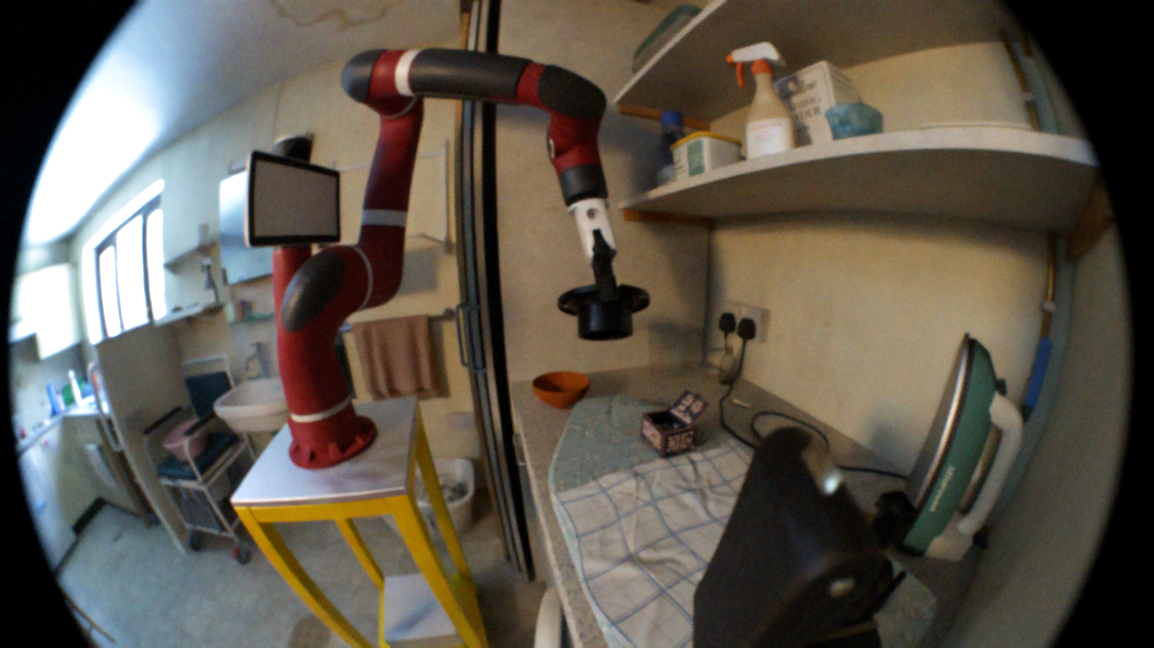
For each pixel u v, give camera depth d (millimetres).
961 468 156
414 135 522
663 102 629
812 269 529
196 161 673
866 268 402
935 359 284
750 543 118
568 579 282
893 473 330
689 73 472
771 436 135
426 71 323
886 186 227
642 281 829
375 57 300
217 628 406
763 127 319
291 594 774
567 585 274
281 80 728
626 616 194
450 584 546
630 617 193
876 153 162
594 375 843
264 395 1092
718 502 307
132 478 540
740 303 740
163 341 780
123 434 411
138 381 568
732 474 353
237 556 762
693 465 380
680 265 843
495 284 1365
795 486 100
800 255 553
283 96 780
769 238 631
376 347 1220
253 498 332
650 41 493
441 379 1446
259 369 1154
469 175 697
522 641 827
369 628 763
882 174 200
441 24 808
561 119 399
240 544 808
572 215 546
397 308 1299
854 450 422
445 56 314
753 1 211
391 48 880
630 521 297
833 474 86
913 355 327
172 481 587
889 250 346
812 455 104
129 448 436
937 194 174
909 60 148
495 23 651
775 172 308
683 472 369
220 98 548
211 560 701
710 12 266
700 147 457
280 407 892
